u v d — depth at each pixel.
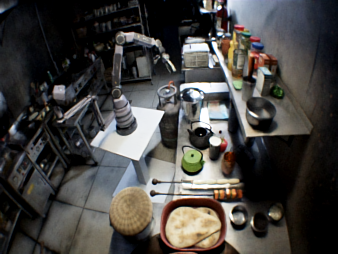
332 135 0.344
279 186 0.724
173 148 2.259
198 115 1.246
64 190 1.999
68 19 2.882
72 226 1.630
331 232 0.273
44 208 1.808
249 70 0.591
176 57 4.596
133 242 0.660
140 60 3.344
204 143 1.078
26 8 1.743
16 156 1.395
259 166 0.934
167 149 2.275
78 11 3.177
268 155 0.871
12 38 1.607
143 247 0.645
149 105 3.080
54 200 1.894
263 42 0.860
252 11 0.946
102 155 2.372
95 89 3.196
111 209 0.620
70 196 1.925
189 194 0.837
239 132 1.160
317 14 0.329
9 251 1.274
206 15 3.696
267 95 0.665
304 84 0.503
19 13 1.623
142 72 3.506
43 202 1.665
